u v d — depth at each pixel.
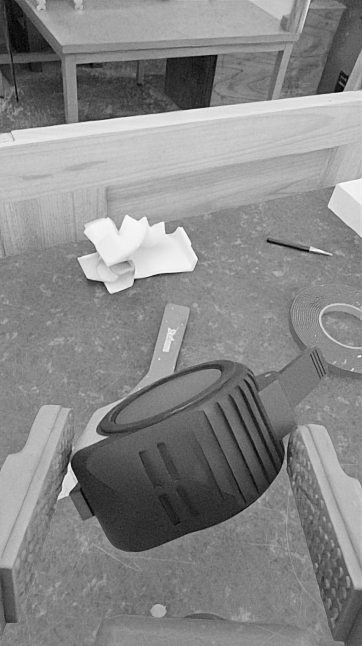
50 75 2.925
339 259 0.721
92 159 0.856
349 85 2.633
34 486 0.134
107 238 0.575
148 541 0.160
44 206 0.880
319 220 0.780
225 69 2.461
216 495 0.156
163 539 0.160
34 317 0.575
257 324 0.614
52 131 0.812
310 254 0.720
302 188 1.212
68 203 0.900
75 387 0.519
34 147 0.789
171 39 1.556
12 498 0.128
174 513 0.158
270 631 0.068
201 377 0.186
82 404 0.507
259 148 1.024
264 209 0.780
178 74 2.763
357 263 0.720
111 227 0.599
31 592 0.390
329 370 0.579
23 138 0.786
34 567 0.133
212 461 0.153
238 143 0.986
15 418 0.487
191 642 0.066
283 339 0.603
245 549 0.433
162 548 0.424
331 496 0.141
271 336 0.603
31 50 2.819
